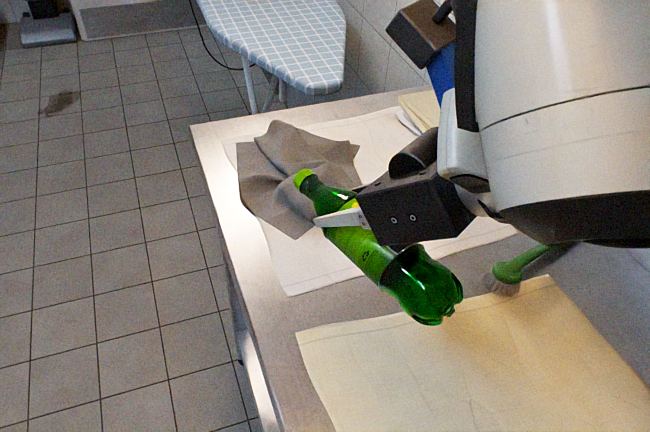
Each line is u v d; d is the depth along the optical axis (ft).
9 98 8.851
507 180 0.880
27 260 6.325
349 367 2.216
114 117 8.520
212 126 3.450
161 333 5.642
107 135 8.165
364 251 1.728
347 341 2.305
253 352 4.762
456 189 1.350
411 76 4.639
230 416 5.001
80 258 6.366
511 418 2.072
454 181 1.187
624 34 0.775
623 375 2.217
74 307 5.854
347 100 3.714
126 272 6.227
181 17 10.636
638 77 0.774
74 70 9.561
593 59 0.777
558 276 2.601
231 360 5.431
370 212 1.505
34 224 6.761
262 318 2.384
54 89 9.084
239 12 4.730
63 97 8.900
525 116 0.833
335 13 4.761
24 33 10.056
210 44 10.402
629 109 0.770
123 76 9.448
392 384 2.165
